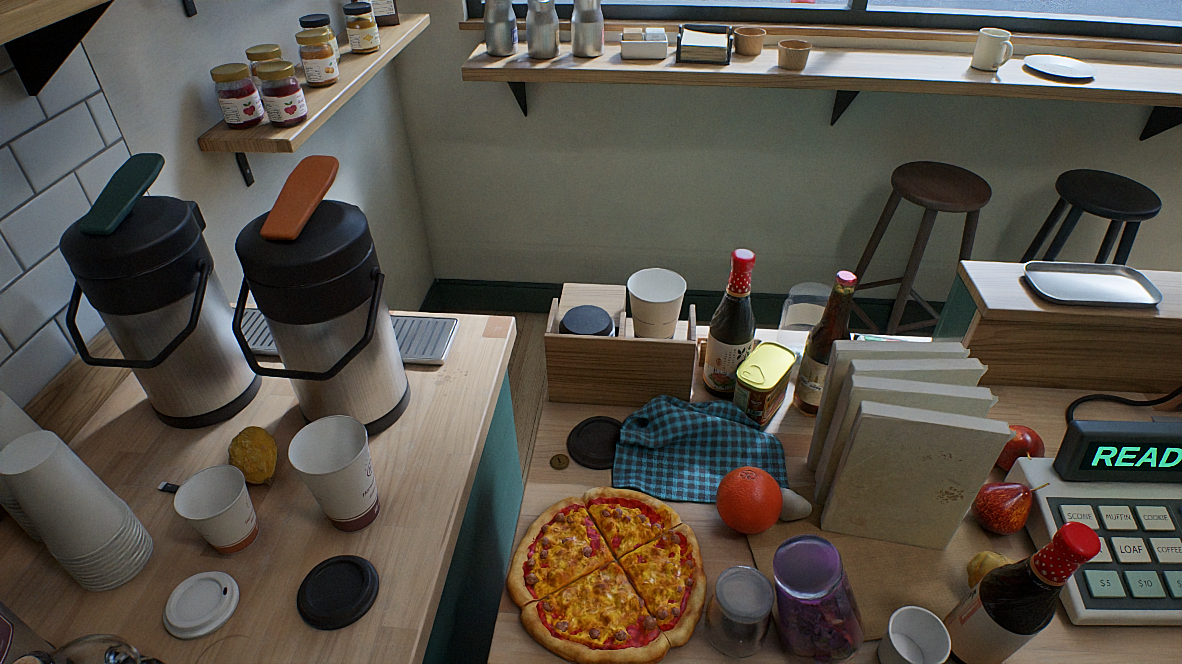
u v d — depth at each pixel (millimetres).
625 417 982
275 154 1480
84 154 965
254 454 859
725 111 2112
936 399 713
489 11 1832
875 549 800
